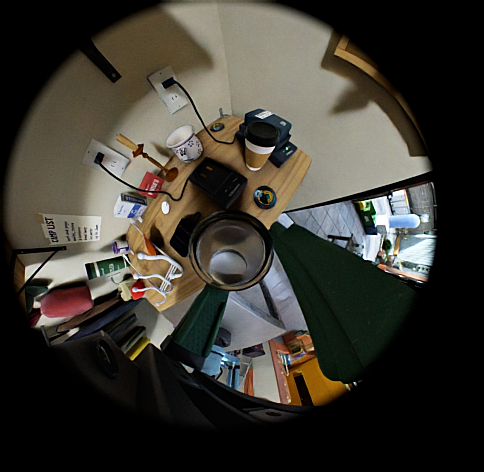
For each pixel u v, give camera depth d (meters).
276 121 0.106
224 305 0.054
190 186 0.229
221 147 0.223
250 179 0.197
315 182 0.235
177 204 0.232
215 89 0.128
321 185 0.215
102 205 0.141
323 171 0.171
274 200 0.171
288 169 0.177
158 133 0.163
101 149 0.068
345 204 0.616
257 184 0.193
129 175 0.181
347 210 0.593
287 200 0.174
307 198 0.337
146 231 0.254
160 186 0.249
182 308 0.228
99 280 0.185
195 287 0.199
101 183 0.113
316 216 0.785
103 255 0.198
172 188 0.242
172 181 0.245
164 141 0.198
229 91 0.150
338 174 0.122
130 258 0.275
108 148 0.081
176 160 0.254
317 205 0.297
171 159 0.261
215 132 0.236
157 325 0.487
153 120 0.122
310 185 0.270
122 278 0.412
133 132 0.109
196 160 0.235
